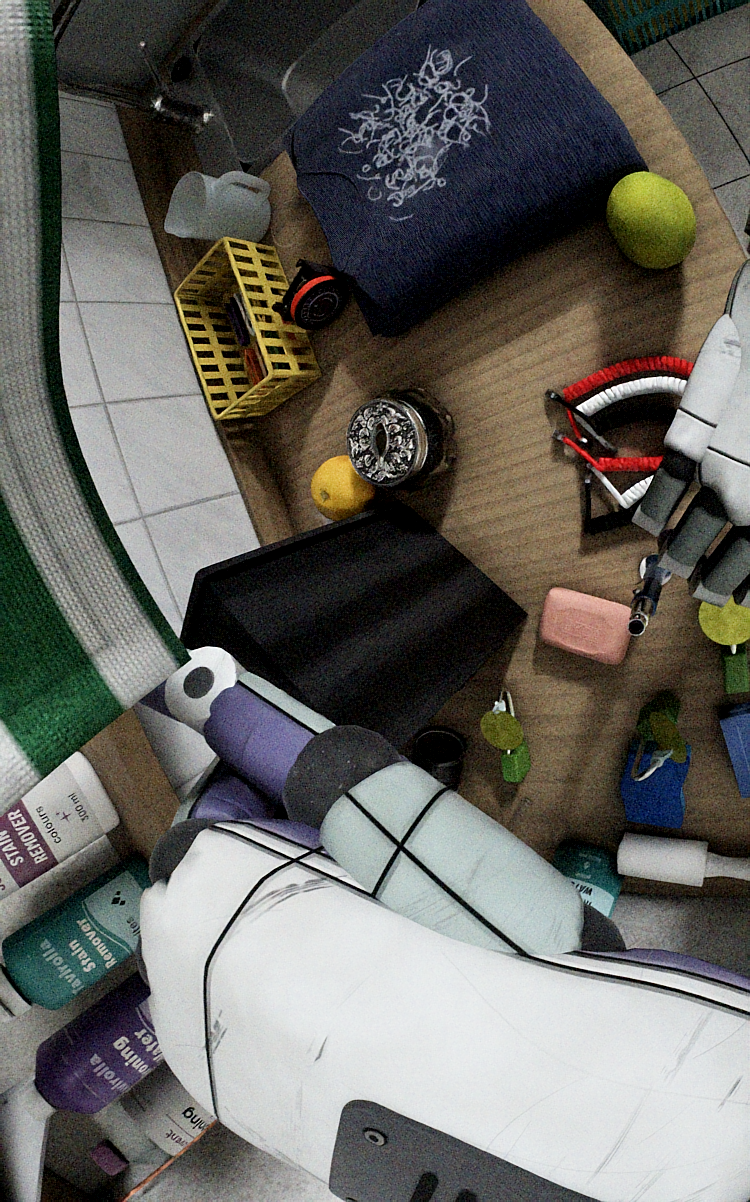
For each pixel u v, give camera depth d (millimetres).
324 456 615
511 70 277
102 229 530
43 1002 245
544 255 379
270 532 657
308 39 543
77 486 60
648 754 448
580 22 258
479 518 514
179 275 606
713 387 148
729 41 577
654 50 694
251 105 563
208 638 376
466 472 505
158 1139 249
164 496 560
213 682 92
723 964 374
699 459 158
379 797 68
